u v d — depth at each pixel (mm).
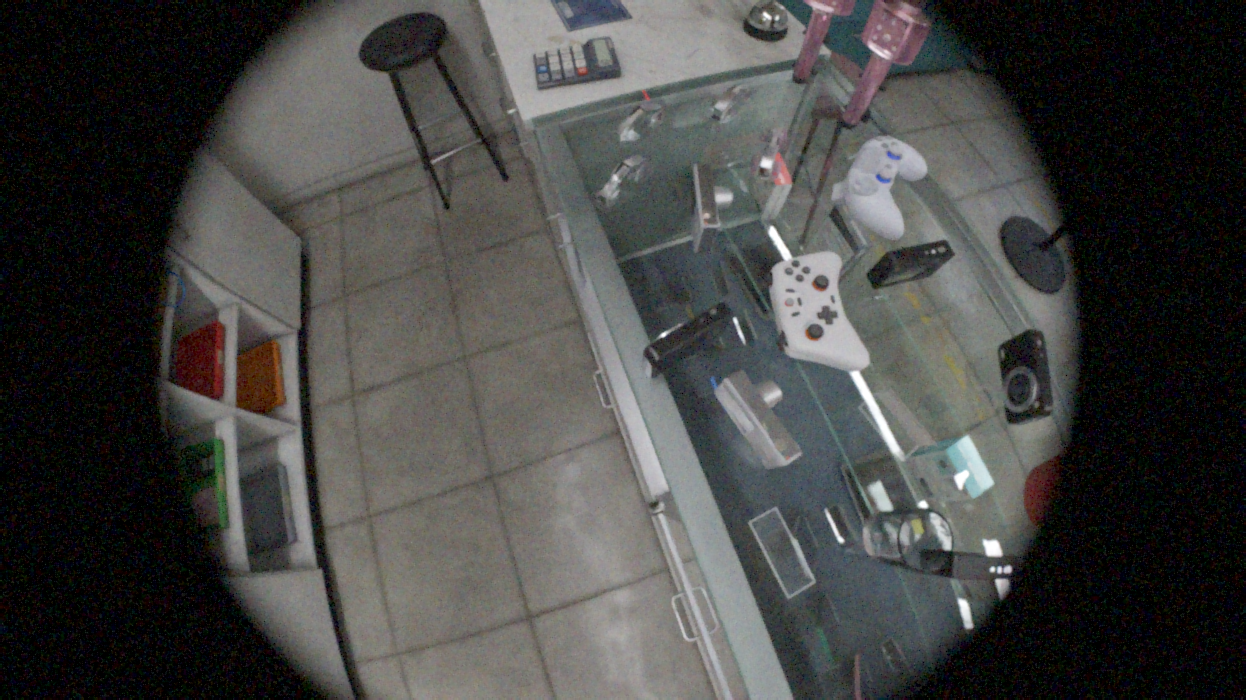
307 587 1035
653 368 405
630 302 492
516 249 1652
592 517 1264
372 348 1505
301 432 1295
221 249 1111
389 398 1429
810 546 714
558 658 1112
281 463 1242
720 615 365
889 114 1919
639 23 703
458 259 1643
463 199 1763
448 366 1469
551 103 621
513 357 1474
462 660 1110
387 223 1730
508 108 1811
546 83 627
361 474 1328
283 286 1406
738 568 380
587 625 1146
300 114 1453
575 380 1434
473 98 1704
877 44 456
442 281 1606
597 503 1279
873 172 490
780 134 561
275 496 1197
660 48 670
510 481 1311
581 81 633
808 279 438
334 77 1388
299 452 1255
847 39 1595
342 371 1473
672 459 422
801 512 796
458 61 1532
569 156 585
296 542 1146
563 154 587
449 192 1782
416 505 1288
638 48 671
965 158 1805
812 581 745
